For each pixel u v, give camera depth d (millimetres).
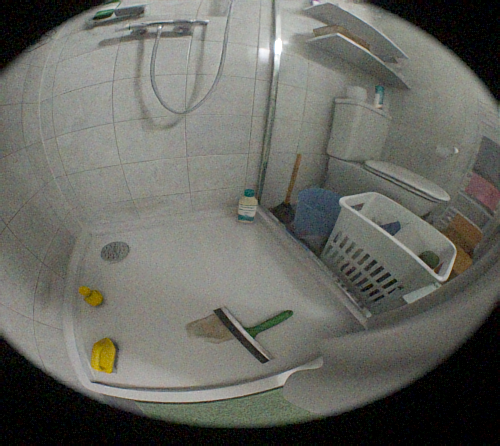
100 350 160
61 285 330
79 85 279
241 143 678
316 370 156
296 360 237
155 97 440
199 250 638
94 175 537
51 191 434
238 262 594
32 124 248
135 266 530
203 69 414
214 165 707
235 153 701
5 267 124
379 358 79
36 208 333
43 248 323
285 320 377
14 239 198
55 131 351
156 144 563
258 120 627
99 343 184
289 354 261
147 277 495
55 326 165
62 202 509
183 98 477
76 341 168
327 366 163
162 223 751
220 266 573
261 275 542
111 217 684
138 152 556
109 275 469
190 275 526
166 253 608
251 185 847
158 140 555
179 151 614
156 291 449
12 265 154
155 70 362
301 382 111
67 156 438
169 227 750
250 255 628
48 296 235
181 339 303
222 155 688
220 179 763
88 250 554
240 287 494
